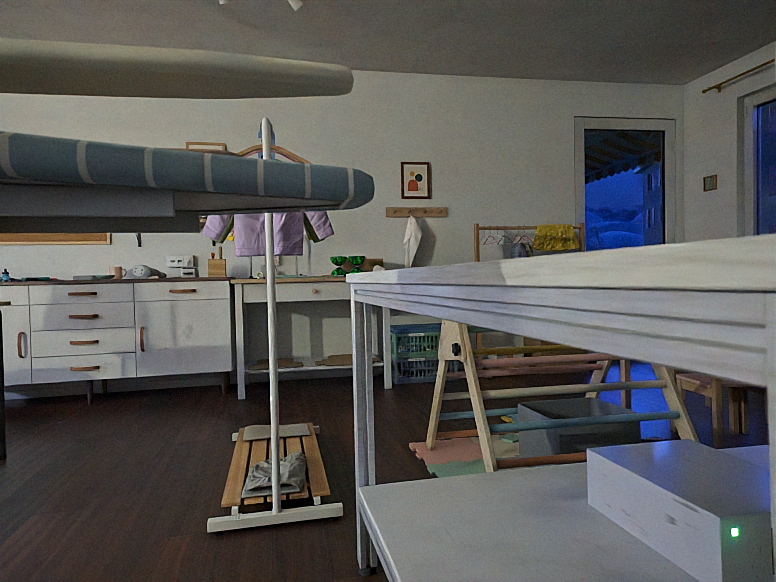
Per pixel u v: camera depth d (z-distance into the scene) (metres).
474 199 4.523
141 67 0.520
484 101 4.529
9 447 2.687
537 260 0.436
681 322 0.316
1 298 3.406
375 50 3.947
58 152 0.420
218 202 0.591
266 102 4.166
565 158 4.688
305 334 4.250
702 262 0.274
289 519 1.719
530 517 1.216
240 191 0.504
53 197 0.469
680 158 4.916
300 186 0.525
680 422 1.919
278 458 1.716
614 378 3.981
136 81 0.551
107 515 1.854
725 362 0.275
